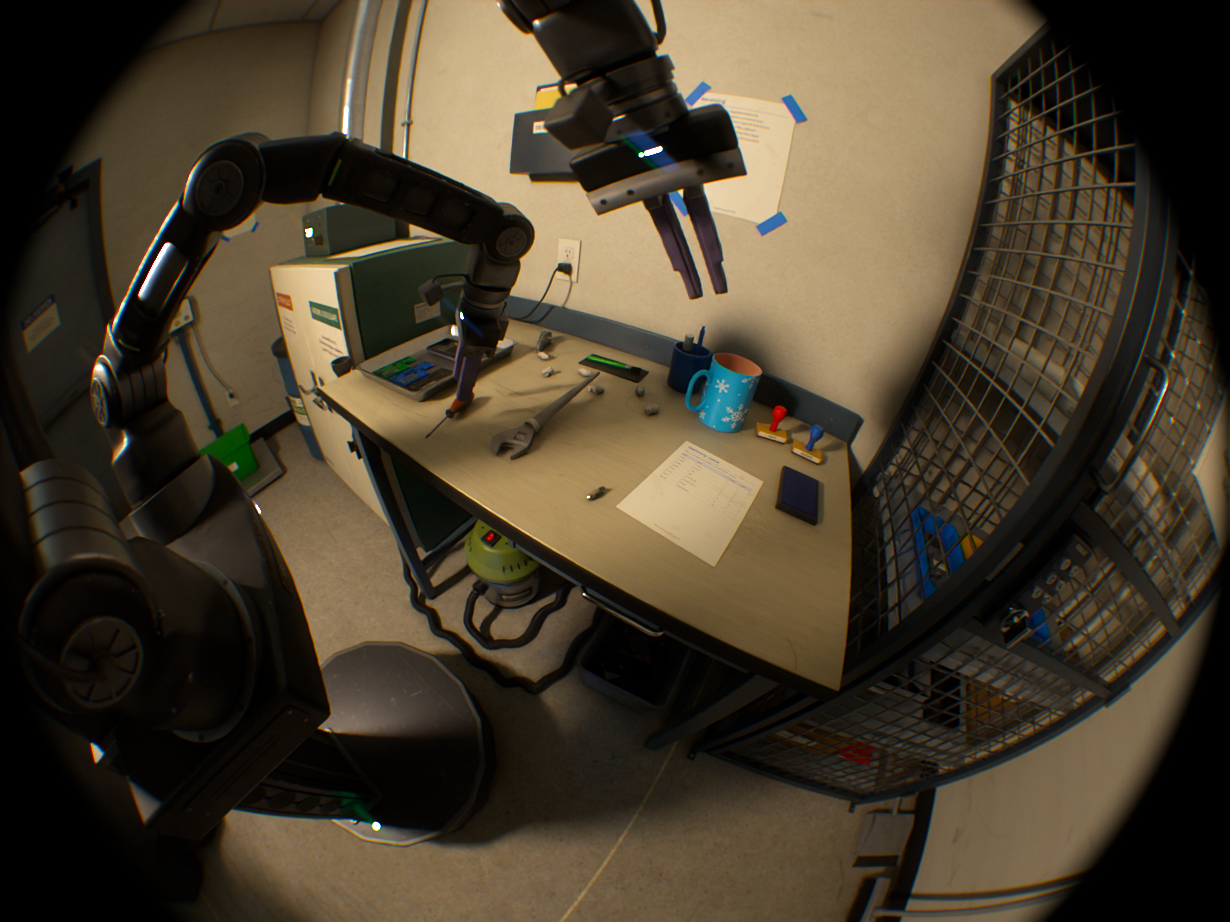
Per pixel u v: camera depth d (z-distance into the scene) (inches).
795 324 25.91
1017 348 10.71
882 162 14.67
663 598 14.79
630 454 22.19
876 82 10.48
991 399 17.63
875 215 17.50
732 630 13.79
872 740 18.84
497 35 18.99
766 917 16.35
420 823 19.21
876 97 11.40
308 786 11.97
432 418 22.76
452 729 27.50
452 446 20.78
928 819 19.42
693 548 17.03
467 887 19.06
